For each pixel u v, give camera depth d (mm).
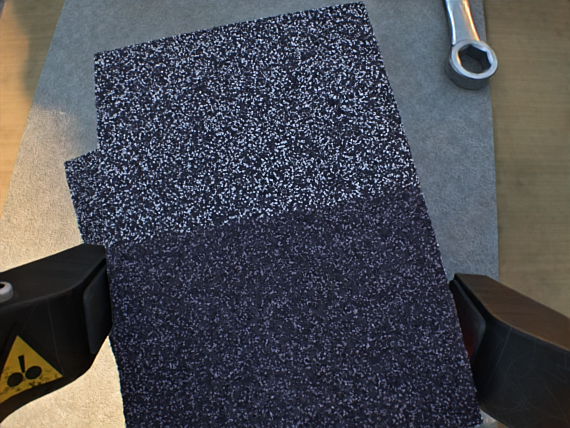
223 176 93
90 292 82
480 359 85
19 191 177
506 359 80
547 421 75
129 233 90
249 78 99
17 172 180
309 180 92
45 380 78
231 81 99
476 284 95
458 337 82
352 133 94
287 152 94
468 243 164
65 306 77
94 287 84
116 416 152
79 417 153
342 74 98
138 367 83
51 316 75
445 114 178
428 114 179
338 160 93
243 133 95
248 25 103
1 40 203
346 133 94
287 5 196
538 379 76
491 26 193
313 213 90
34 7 208
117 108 98
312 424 79
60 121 185
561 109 181
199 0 199
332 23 102
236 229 89
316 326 84
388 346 82
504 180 173
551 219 168
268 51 100
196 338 84
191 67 100
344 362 82
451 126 177
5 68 198
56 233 172
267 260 88
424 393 80
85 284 82
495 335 81
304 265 87
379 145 93
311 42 101
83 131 183
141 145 95
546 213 169
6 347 70
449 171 172
